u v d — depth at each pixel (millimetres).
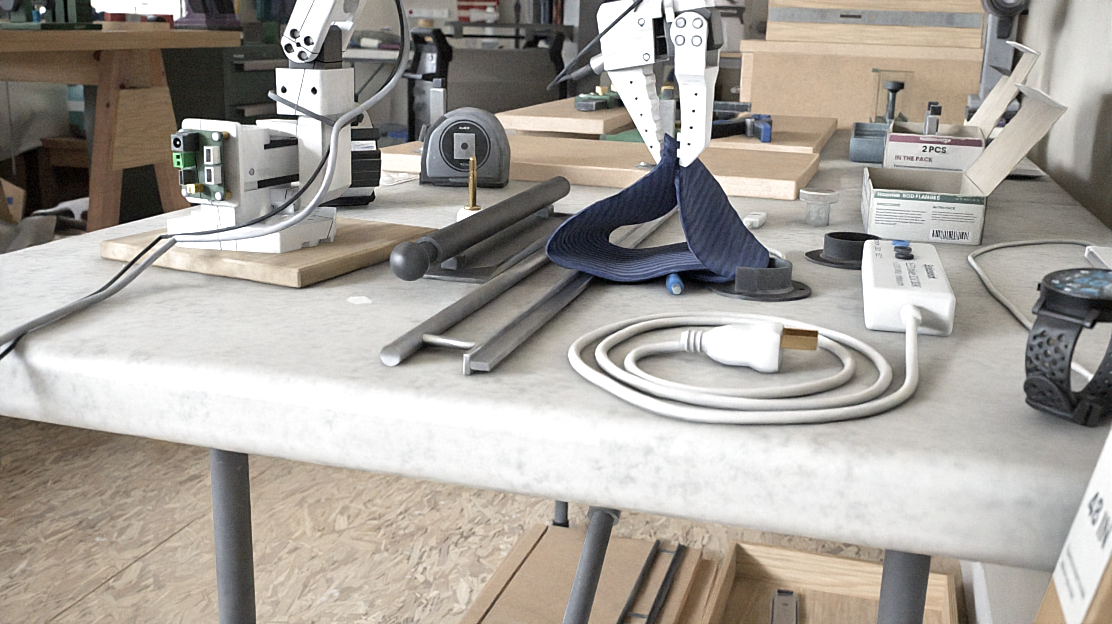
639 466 443
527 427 454
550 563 1804
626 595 1709
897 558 586
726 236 686
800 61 1875
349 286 653
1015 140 878
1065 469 406
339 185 723
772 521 433
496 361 500
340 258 674
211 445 506
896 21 1842
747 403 456
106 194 2472
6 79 2630
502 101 4750
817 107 1884
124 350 517
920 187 982
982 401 479
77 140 3863
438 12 6400
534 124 1442
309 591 1767
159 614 1683
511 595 1699
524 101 4803
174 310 589
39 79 2602
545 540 1884
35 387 523
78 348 520
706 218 682
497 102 4739
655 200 678
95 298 592
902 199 844
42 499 2067
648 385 474
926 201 840
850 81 1859
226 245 685
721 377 502
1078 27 1347
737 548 1818
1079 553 371
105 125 2456
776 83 1895
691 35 630
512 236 805
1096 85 1199
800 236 855
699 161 694
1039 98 875
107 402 512
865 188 935
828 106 1879
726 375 505
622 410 455
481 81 4679
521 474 459
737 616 1706
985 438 434
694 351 527
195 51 2936
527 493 465
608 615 1649
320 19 671
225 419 495
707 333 523
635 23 643
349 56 5978
